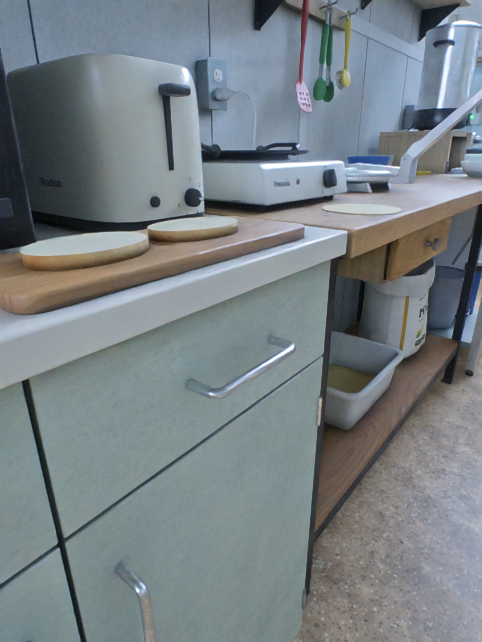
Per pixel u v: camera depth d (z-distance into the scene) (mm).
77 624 368
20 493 281
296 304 512
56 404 286
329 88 1462
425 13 2025
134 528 379
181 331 365
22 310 259
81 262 310
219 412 439
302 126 1484
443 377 1938
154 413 363
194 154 538
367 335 1667
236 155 756
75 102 461
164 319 321
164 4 957
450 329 2061
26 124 534
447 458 1435
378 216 648
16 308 259
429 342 1828
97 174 477
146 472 373
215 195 727
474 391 1833
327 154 1670
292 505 653
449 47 1678
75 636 353
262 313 458
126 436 344
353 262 963
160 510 402
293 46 1348
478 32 1666
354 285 2193
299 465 637
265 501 575
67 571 339
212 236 413
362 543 1126
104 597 369
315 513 905
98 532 345
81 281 281
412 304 1558
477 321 1866
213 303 361
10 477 273
